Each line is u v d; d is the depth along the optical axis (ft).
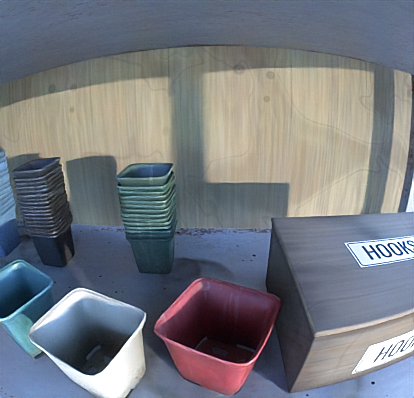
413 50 0.655
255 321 0.856
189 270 1.398
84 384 0.640
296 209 1.903
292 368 0.720
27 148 1.857
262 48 1.506
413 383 0.562
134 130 1.767
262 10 0.630
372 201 1.833
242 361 0.869
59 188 1.313
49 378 0.719
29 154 1.876
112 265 1.431
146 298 1.200
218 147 1.776
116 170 1.883
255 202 1.904
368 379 0.679
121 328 0.819
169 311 0.771
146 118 1.732
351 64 1.475
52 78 1.638
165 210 1.209
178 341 0.806
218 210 1.946
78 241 1.654
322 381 0.688
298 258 0.866
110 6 0.523
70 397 0.662
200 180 1.871
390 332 0.602
